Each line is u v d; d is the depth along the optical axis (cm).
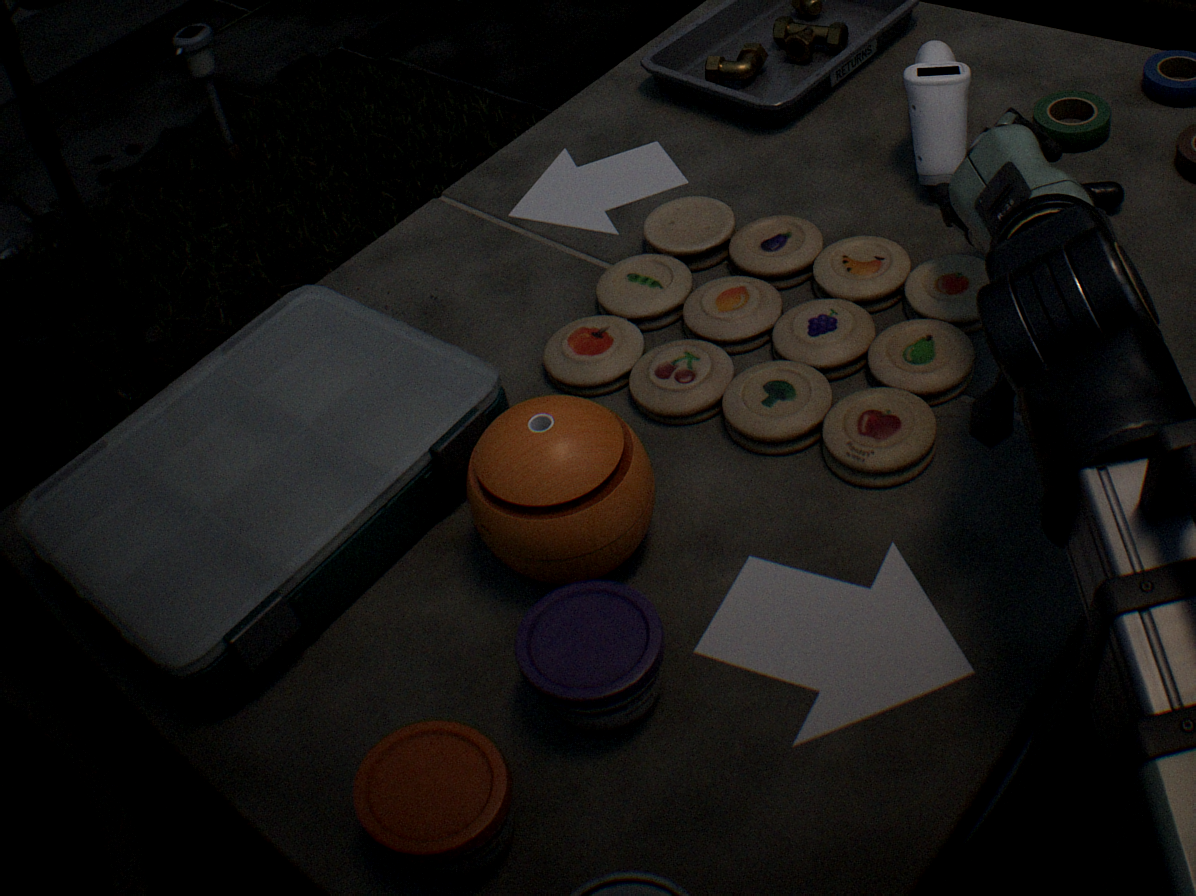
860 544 62.1
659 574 62.0
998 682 52.8
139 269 228.6
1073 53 104.5
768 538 63.4
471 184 98.9
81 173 264.9
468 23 309.3
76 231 138.6
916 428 66.7
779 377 72.3
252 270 225.1
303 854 47.3
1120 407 45.8
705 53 112.4
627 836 47.7
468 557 64.3
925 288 77.8
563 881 45.8
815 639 56.7
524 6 313.9
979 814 49.3
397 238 93.2
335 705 55.4
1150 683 35.2
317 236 233.2
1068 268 52.8
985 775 48.3
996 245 60.7
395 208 239.1
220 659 53.8
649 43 116.6
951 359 71.5
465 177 99.9
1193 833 29.7
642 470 61.1
